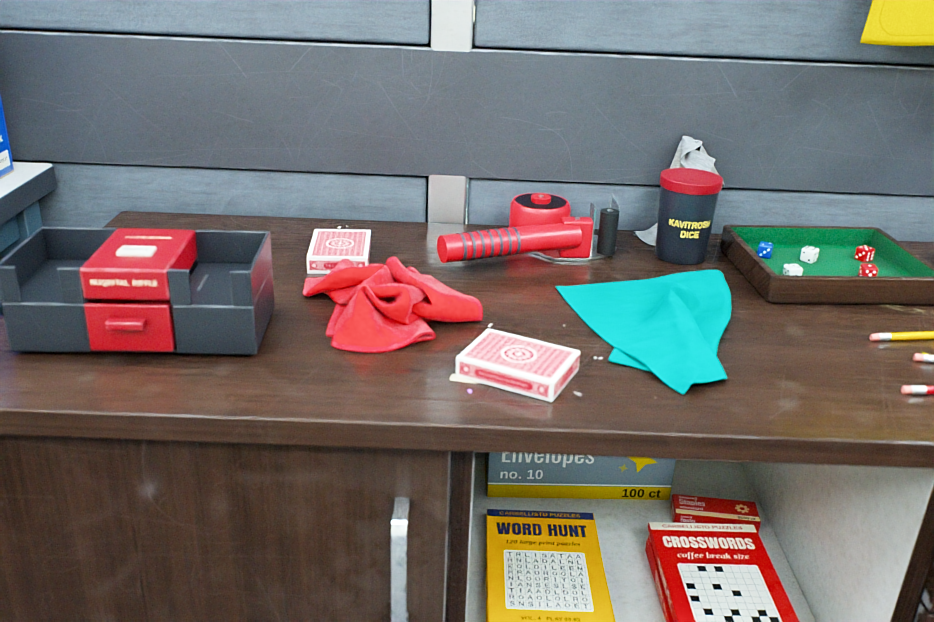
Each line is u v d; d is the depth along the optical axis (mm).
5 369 757
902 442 705
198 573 794
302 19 1046
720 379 788
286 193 1137
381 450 736
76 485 754
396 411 718
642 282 982
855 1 1031
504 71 1066
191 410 708
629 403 744
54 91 1082
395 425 702
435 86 1075
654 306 915
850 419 733
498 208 1143
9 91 1083
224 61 1065
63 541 780
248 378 758
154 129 1101
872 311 937
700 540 1055
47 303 760
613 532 1133
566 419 717
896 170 1113
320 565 789
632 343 835
